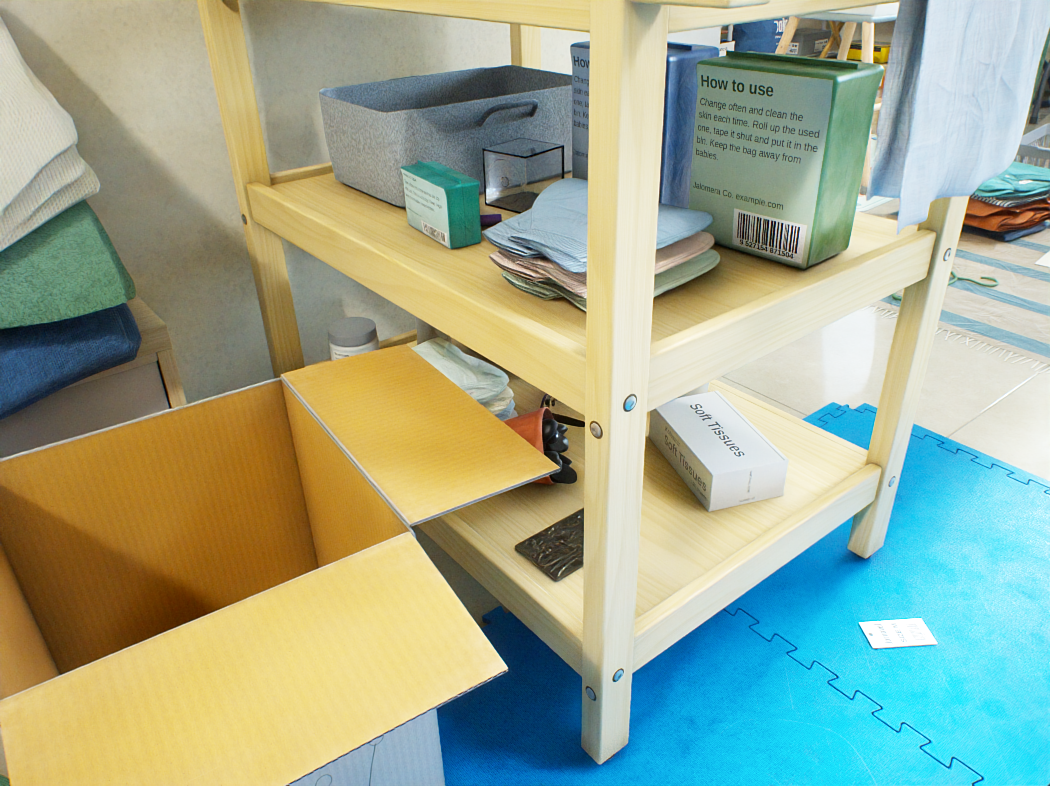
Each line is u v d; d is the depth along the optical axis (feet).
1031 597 3.694
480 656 1.850
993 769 2.960
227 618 1.894
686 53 3.063
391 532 2.298
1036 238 7.759
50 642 2.820
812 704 3.222
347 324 4.423
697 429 3.653
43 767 1.590
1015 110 2.477
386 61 4.454
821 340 6.045
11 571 2.585
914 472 4.538
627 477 2.385
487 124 3.612
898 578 3.820
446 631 1.897
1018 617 3.591
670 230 2.625
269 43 4.037
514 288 2.812
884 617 3.611
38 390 2.700
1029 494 4.343
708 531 3.338
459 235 3.147
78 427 2.980
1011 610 3.628
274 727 1.681
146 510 2.819
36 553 2.665
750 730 3.126
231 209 4.230
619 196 1.926
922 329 3.291
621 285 2.050
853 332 6.147
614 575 2.542
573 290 2.468
